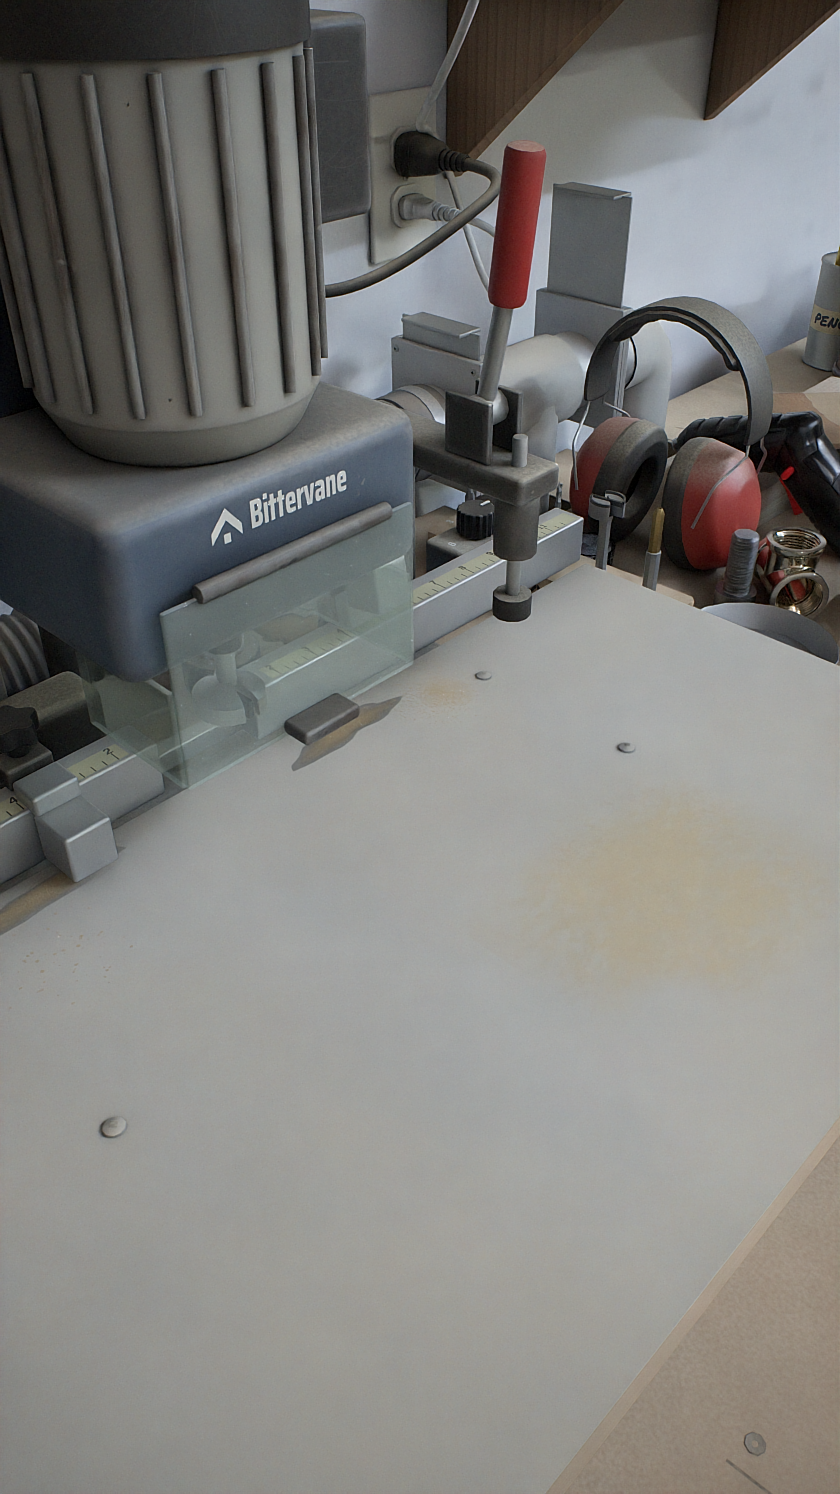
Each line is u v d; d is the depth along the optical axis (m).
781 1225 0.471
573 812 0.564
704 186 1.167
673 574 0.911
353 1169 0.409
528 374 0.914
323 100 0.432
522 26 0.803
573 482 0.921
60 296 0.389
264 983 0.478
